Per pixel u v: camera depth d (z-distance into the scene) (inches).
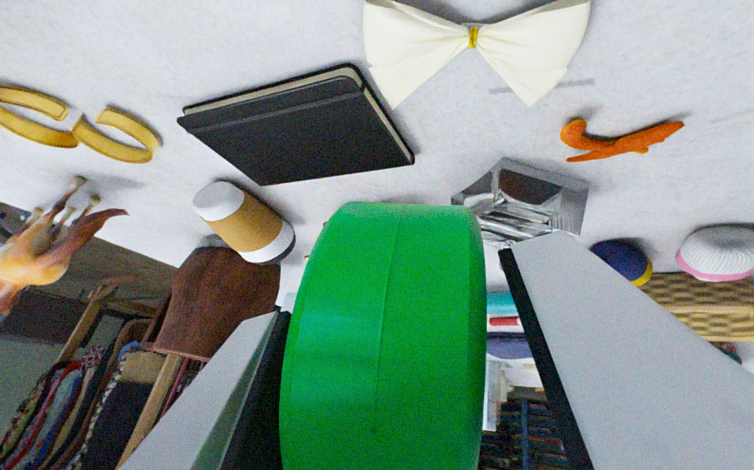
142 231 23.39
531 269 2.04
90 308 157.07
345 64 10.33
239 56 10.69
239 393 2.24
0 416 191.93
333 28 9.54
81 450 108.68
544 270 1.99
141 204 20.01
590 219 15.66
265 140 12.90
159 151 15.41
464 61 9.87
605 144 11.45
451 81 10.46
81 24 10.59
